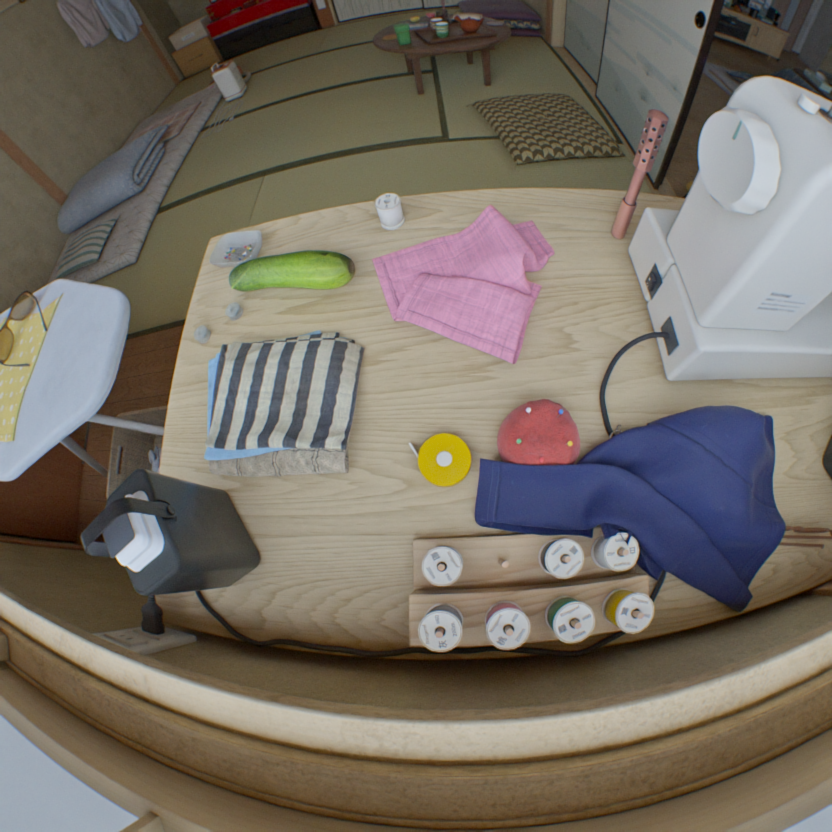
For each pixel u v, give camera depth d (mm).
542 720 164
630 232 409
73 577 537
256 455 378
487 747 163
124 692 194
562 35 1666
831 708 107
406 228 452
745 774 109
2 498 861
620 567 270
